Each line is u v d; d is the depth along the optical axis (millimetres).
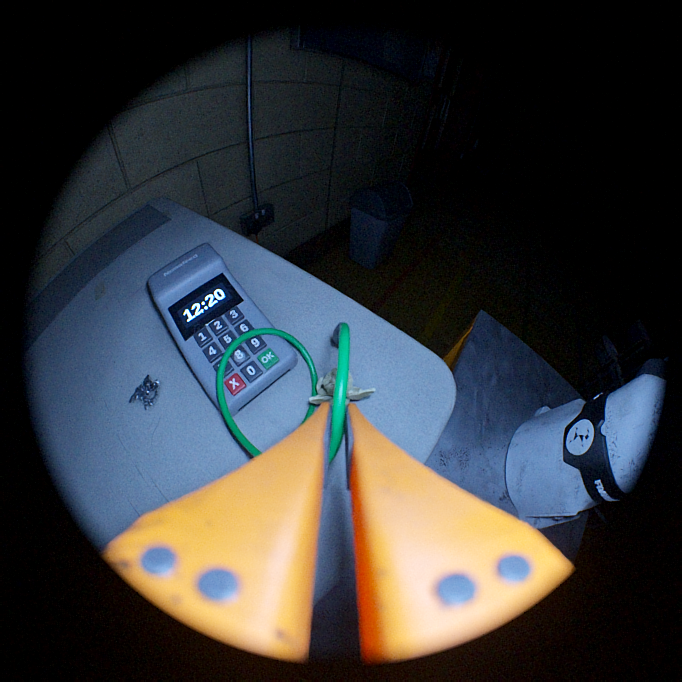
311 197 1020
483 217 2230
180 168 441
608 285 2469
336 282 1298
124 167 296
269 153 658
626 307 2283
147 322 209
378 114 893
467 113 1842
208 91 313
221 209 673
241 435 135
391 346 229
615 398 114
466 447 236
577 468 126
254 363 175
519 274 1683
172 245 283
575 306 1658
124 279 240
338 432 93
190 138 394
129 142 260
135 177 342
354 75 580
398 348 229
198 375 164
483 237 1914
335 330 154
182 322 173
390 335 236
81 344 177
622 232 4215
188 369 190
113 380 167
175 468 143
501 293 1474
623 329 1775
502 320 1324
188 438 159
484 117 2364
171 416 165
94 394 153
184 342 169
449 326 1230
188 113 327
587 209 4994
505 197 3178
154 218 327
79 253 270
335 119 745
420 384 211
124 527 98
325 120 712
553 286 1737
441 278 1441
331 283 1289
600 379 523
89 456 120
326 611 126
